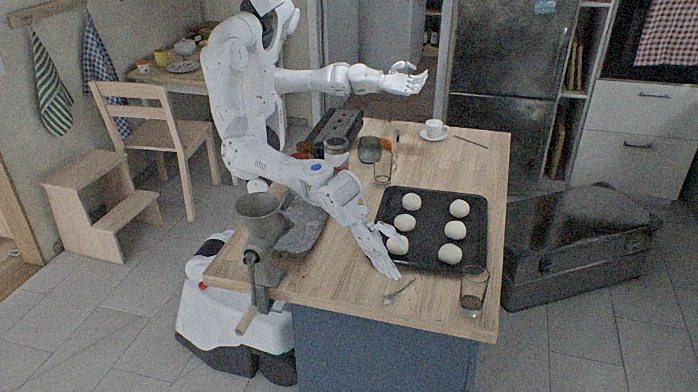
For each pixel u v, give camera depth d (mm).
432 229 1589
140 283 2759
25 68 2599
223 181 3611
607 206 2673
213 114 1491
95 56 2967
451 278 1406
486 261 1429
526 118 3070
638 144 3048
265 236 1301
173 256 2940
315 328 1602
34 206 2769
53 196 2767
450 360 1510
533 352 2343
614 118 3009
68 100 2859
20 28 2542
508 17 2811
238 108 1487
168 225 3189
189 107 4047
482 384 2206
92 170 2831
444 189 1778
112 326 2509
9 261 2926
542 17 2765
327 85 1896
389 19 4735
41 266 2886
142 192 3072
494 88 3030
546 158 3573
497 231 1578
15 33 2520
